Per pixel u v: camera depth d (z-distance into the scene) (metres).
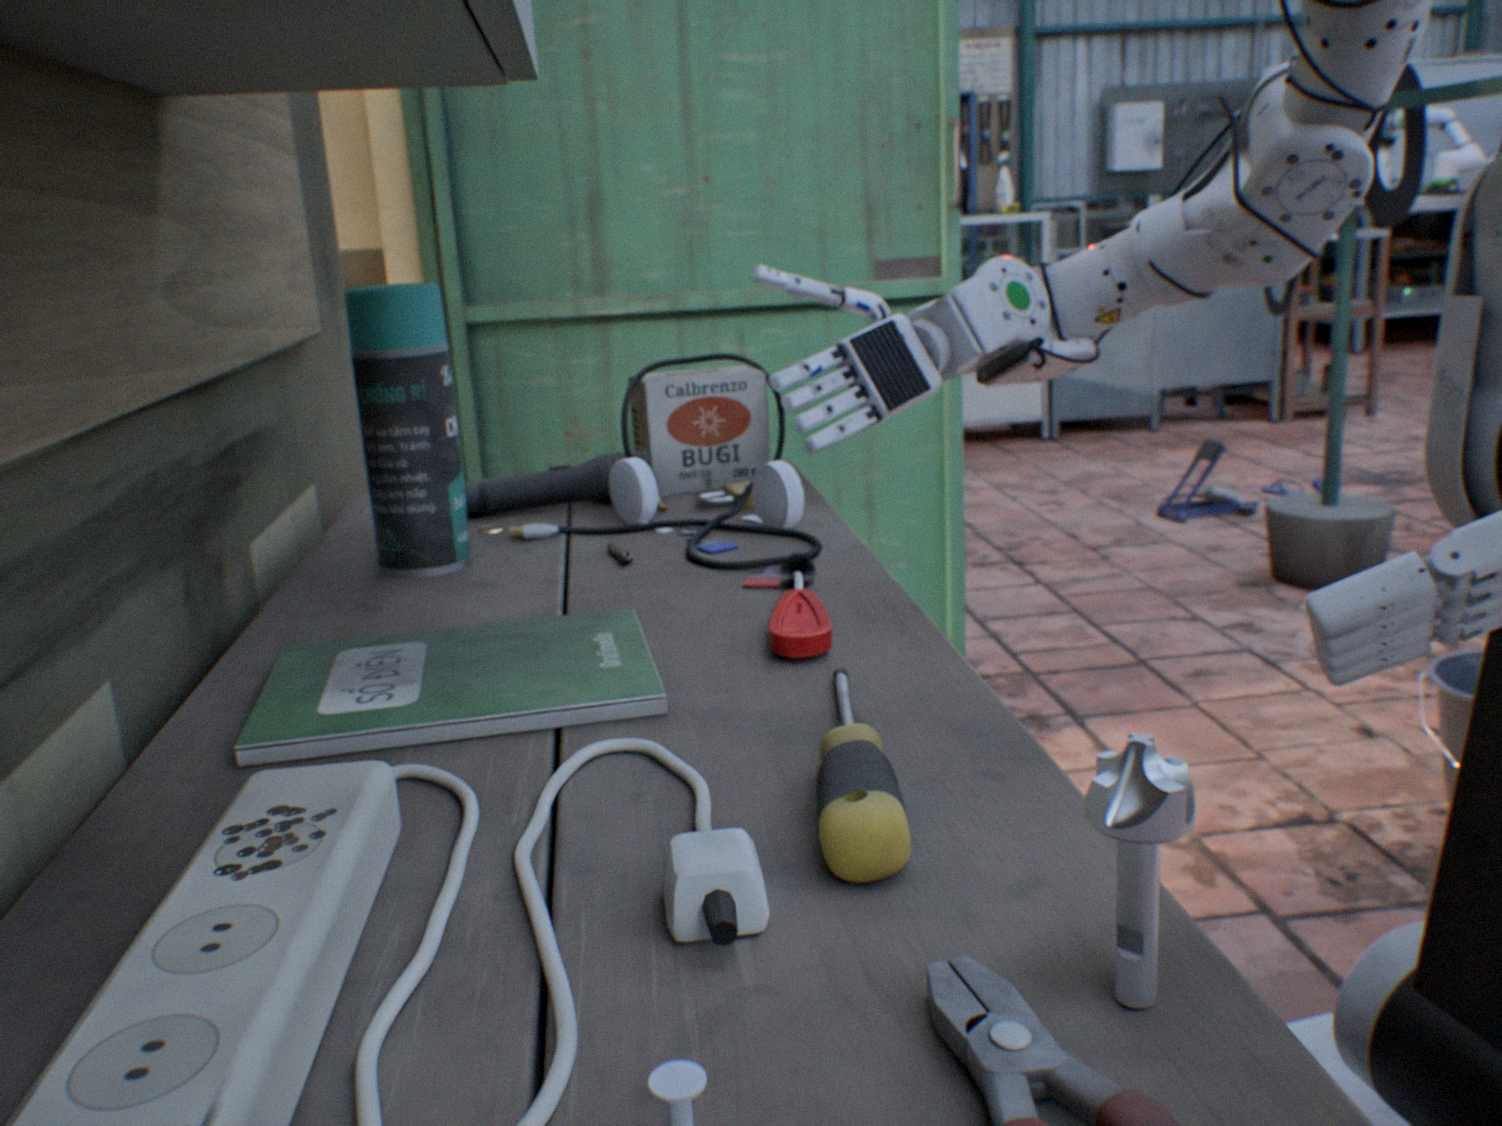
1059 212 9.886
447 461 0.907
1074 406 5.959
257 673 0.731
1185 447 5.649
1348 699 2.812
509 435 2.401
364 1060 0.374
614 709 0.630
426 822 0.536
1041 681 3.013
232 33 0.558
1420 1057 0.865
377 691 0.659
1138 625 3.359
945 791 0.537
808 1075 0.366
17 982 0.437
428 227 2.306
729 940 0.414
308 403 1.172
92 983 0.434
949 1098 0.354
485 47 0.641
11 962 0.450
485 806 0.547
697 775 0.550
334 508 1.244
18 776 0.562
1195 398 6.636
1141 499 4.731
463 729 0.617
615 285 2.352
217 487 0.878
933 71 2.312
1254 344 5.996
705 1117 0.352
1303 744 2.602
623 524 1.038
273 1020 0.349
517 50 0.669
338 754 0.609
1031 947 0.422
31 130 0.589
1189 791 0.374
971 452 5.792
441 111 2.225
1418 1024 0.874
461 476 0.926
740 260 2.361
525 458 2.414
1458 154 8.120
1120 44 9.659
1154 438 5.883
